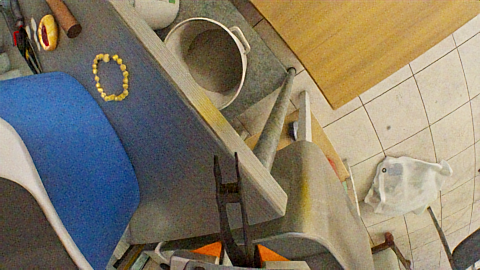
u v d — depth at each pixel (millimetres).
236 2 841
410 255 1256
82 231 153
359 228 494
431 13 80
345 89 135
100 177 192
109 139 216
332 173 488
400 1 87
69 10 155
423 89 709
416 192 961
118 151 227
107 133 215
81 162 170
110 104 212
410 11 87
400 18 93
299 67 912
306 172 381
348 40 117
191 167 214
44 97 153
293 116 876
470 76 541
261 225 308
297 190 336
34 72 247
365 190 1115
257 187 197
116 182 218
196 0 724
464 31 463
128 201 246
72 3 155
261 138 322
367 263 405
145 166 246
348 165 1000
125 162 238
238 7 852
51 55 213
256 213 218
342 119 962
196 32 770
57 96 169
